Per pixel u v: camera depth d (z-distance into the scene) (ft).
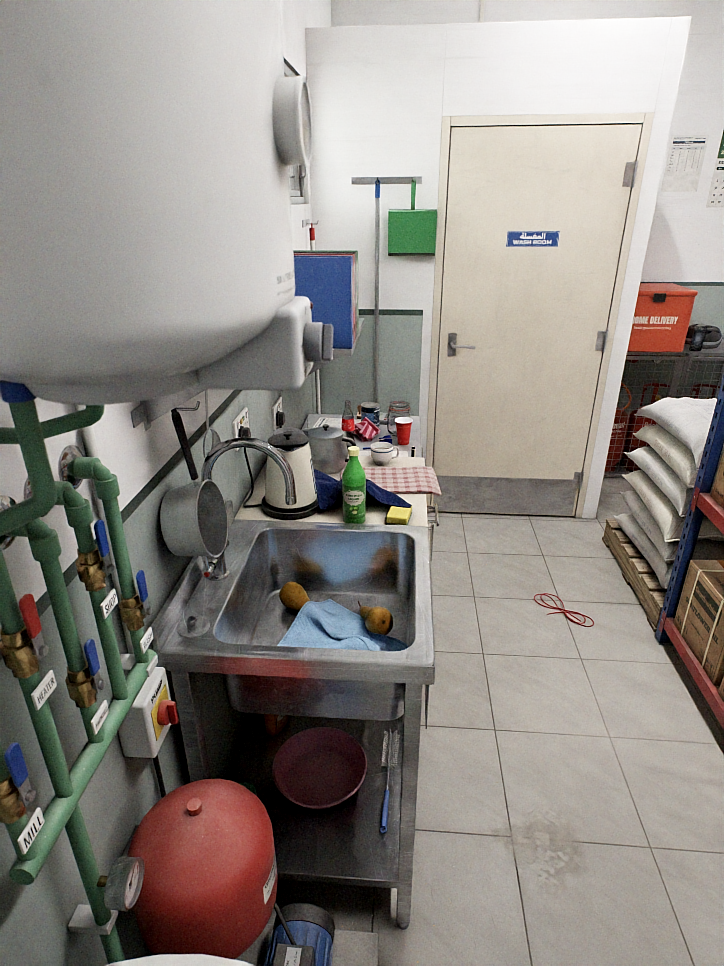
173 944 3.313
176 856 3.309
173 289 1.467
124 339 1.458
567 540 10.990
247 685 4.224
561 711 7.332
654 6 10.910
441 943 5.064
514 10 11.088
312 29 8.729
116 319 1.429
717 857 5.718
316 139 9.321
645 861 5.683
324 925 4.416
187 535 3.922
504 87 8.845
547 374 10.596
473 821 6.045
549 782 6.445
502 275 9.953
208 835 3.368
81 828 2.774
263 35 1.505
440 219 9.653
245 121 1.492
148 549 3.881
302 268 6.970
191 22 1.311
